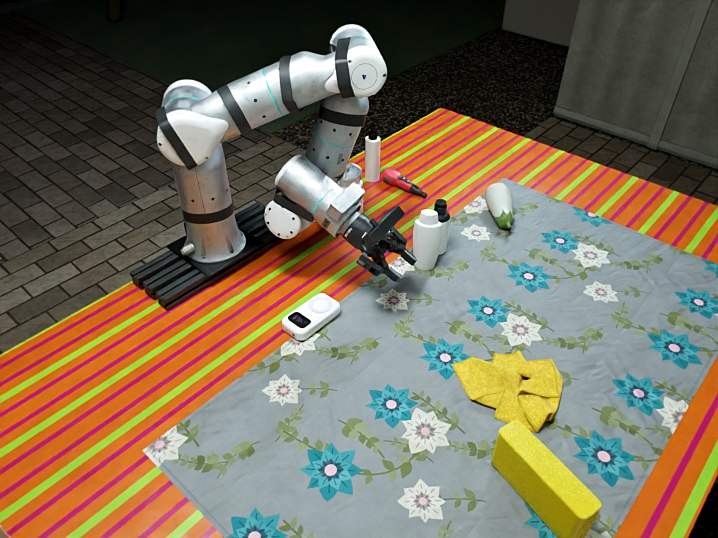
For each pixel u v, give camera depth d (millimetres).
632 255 1588
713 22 3139
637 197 1803
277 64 1211
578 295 1469
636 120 3663
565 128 3872
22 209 3180
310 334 1356
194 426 1180
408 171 1922
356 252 1602
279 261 1574
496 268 1549
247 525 1026
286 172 1325
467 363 1295
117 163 3547
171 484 1086
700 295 1468
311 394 1239
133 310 1433
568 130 3850
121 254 2883
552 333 1371
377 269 1309
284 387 1253
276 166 3514
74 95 4275
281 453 1133
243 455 1130
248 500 1061
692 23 3189
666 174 3433
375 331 1377
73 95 4275
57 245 2939
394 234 1382
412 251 1604
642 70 3497
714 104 3325
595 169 1928
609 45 3555
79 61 4764
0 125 3917
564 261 1570
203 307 1440
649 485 1083
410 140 2081
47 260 2851
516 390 1232
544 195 1811
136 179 3408
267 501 1059
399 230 1678
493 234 1661
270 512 1044
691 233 1663
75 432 1171
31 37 5185
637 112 3635
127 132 3843
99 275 2766
